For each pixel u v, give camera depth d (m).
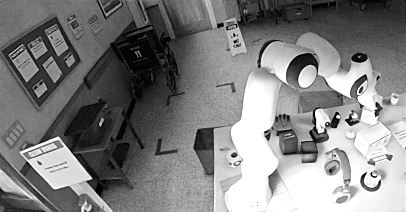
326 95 1.605
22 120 1.632
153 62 3.171
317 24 3.495
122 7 3.796
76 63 2.372
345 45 2.698
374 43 2.441
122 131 3.095
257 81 0.613
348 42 2.722
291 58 0.546
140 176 2.389
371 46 2.424
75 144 2.178
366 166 0.802
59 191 1.858
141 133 2.965
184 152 2.421
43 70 1.902
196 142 1.961
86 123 1.957
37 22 1.893
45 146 0.789
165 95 3.474
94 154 2.436
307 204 0.834
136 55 3.119
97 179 2.322
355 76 0.651
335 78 0.733
